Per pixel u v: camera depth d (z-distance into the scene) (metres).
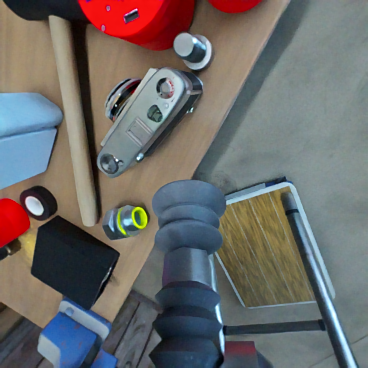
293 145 1.054
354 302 1.293
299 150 1.055
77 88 0.263
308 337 1.495
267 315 1.521
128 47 0.253
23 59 0.297
